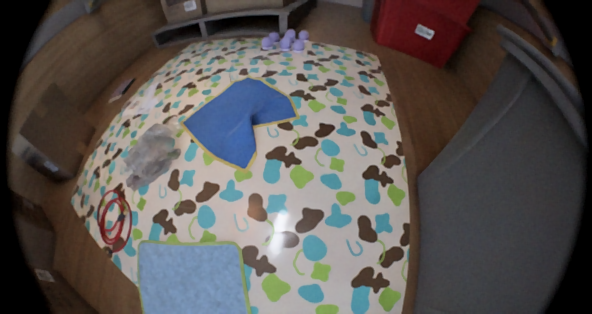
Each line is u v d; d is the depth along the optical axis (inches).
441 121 16.32
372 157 12.90
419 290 7.11
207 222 9.81
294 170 12.10
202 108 15.32
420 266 8.15
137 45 26.17
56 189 7.93
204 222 9.79
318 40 25.70
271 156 12.64
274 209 10.59
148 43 29.53
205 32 26.28
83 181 9.77
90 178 10.16
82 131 11.43
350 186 11.57
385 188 11.52
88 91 16.62
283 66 19.65
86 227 7.33
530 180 2.07
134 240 8.22
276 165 12.26
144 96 17.32
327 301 7.61
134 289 6.24
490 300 2.07
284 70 19.10
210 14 25.10
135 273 6.89
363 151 13.17
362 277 8.34
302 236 9.75
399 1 17.98
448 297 4.52
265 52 22.05
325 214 10.51
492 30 12.17
